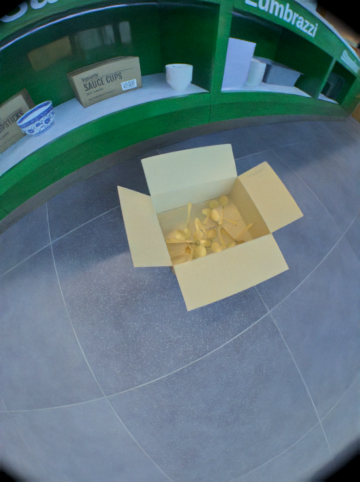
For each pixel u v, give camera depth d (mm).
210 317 457
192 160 472
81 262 531
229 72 476
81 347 425
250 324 441
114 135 565
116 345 431
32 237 577
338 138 899
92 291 494
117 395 368
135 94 543
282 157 715
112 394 368
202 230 561
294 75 616
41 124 421
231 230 555
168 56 560
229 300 473
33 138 474
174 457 267
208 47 363
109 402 356
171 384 384
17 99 347
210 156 476
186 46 430
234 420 320
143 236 382
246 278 383
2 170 415
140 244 363
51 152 459
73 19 236
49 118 433
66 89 552
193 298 372
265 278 380
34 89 449
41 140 454
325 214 579
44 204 639
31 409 307
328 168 707
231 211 583
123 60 417
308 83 644
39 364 390
